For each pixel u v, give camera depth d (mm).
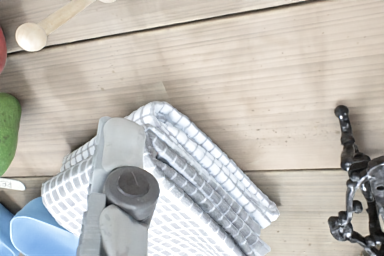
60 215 301
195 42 246
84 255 61
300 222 342
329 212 324
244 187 306
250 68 249
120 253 63
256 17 225
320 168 297
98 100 299
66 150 350
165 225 276
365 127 259
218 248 268
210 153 297
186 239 287
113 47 263
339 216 229
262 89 258
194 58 254
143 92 283
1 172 284
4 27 273
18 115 305
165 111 275
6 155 282
